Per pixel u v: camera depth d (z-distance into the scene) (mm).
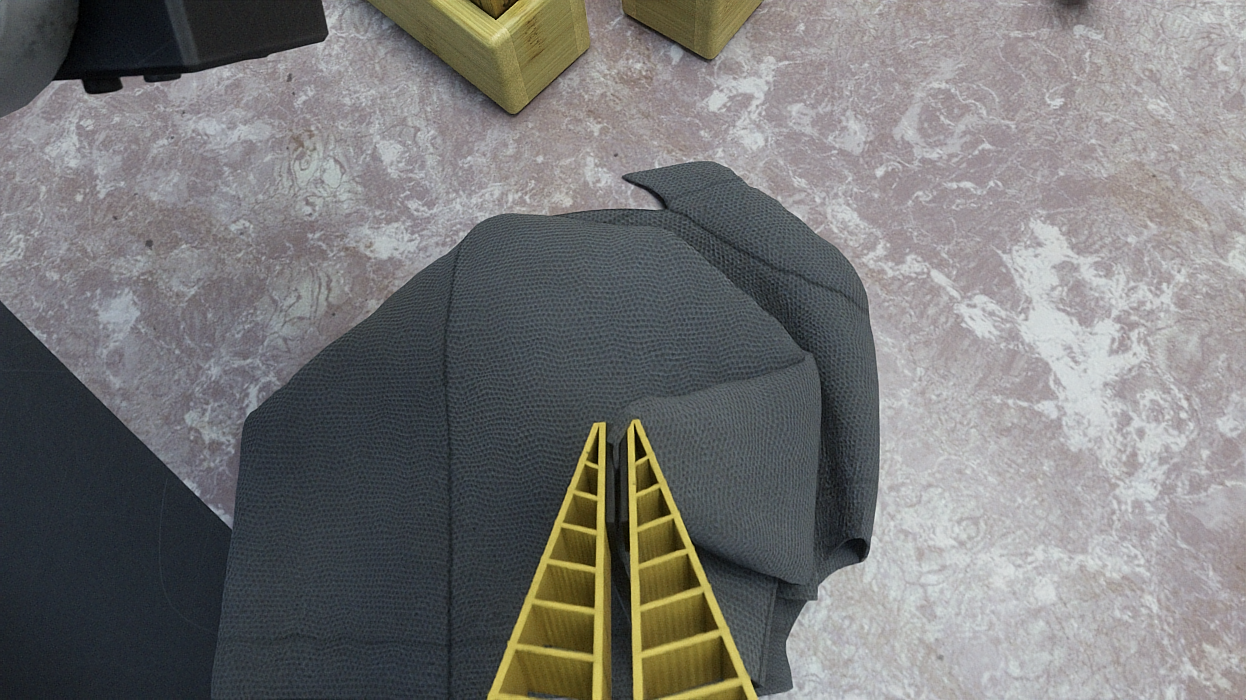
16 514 306
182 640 286
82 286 335
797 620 274
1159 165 322
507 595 278
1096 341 300
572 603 155
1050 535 278
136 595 292
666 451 197
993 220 318
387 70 361
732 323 284
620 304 282
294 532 286
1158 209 316
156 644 286
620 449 176
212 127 357
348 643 279
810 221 323
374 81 360
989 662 266
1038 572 274
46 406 320
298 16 145
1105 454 286
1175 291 304
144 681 282
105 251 340
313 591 284
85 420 316
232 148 353
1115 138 327
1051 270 310
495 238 304
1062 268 310
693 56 353
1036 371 297
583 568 147
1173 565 272
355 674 276
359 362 292
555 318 280
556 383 279
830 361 284
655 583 149
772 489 229
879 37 350
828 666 269
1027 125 332
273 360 318
